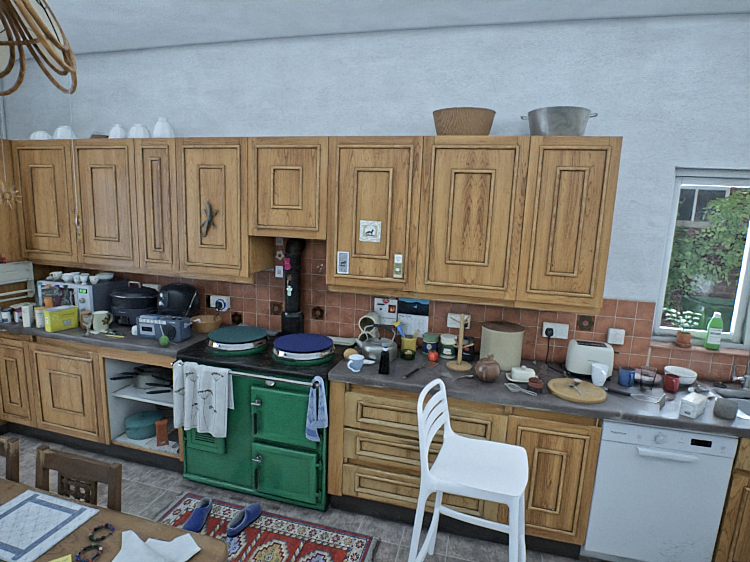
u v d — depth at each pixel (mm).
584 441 2102
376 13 2420
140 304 3056
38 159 3067
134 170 2868
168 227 2868
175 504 2557
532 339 2709
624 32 2337
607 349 2385
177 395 2514
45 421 3045
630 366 2585
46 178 3074
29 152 3079
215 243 2795
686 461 2009
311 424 2384
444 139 2333
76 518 1406
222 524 2415
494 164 2289
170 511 2496
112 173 2919
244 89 2952
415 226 2446
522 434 2178
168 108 3124
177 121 3121
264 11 2444
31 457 2949
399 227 2471
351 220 2537
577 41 2402
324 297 3027
